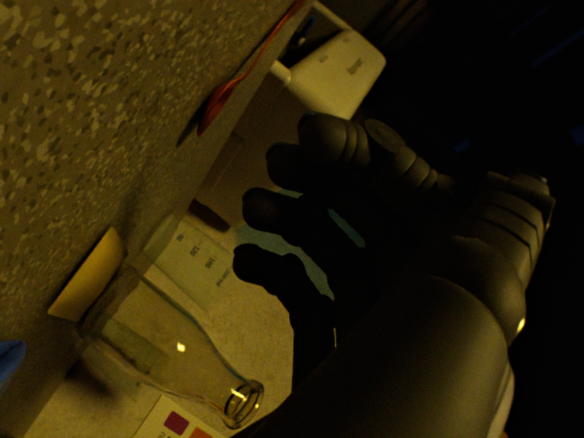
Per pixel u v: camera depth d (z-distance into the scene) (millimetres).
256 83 212
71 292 165
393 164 101
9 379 121
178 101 122
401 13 432
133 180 152
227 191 516
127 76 75
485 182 72
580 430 763
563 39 1736
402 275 66
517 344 1079
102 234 170
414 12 412
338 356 56
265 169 429
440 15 2373
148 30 64
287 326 644
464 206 95
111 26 53
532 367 1136
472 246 52
